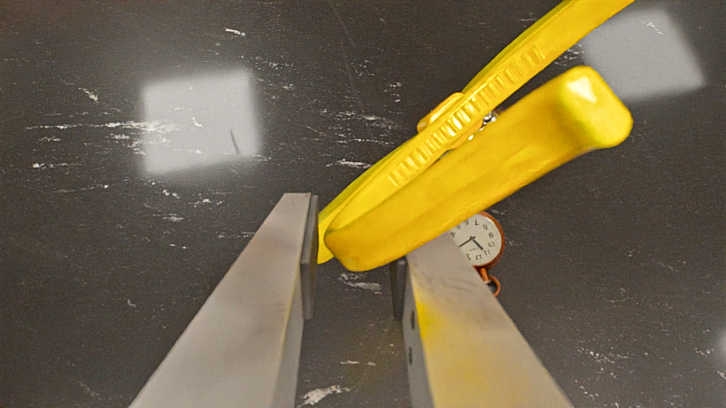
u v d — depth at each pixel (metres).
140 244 0.393
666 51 0.475
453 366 0.084
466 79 0.462
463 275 0.107
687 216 0.401
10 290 0.378
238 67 0.470
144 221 0.402
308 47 0.480
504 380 0.081
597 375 0.349
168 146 0.433
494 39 0.483
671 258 0.386
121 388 0.347
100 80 0.464
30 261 0.388
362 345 0.359
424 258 0.113
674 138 0.433
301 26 0.492
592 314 0.367
